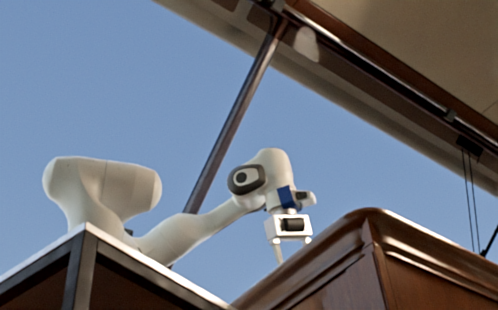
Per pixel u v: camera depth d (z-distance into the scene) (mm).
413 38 2016
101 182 1300
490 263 1156
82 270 863
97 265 976
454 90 2169
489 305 1094
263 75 1936
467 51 2054
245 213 1762
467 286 1075
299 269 1096
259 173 1636
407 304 933
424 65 2092
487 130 2296
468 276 1094
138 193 1320
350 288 977
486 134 2244
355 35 2001
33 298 1035
